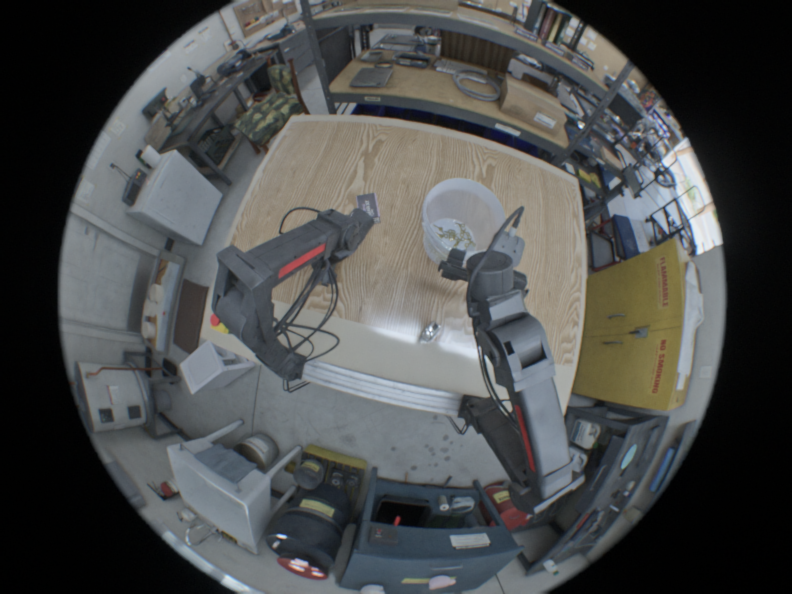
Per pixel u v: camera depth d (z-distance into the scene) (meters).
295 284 0.713
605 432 1.040
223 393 1.515
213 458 0.770
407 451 1.451
